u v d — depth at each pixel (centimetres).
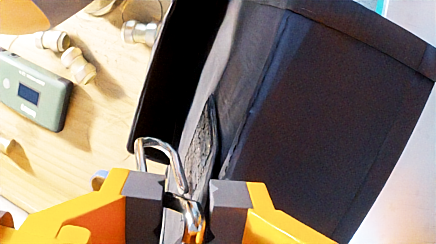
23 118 55.4
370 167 9.7
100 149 54.5
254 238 7.8
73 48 48.1
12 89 50.2
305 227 7.3
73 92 52.4
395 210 46.2
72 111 53.4
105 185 8.0
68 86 49.5
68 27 49.5
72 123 54.0
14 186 54.2
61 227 5.9
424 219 46.0
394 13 38.8
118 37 48.9
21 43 51.4
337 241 10.6
